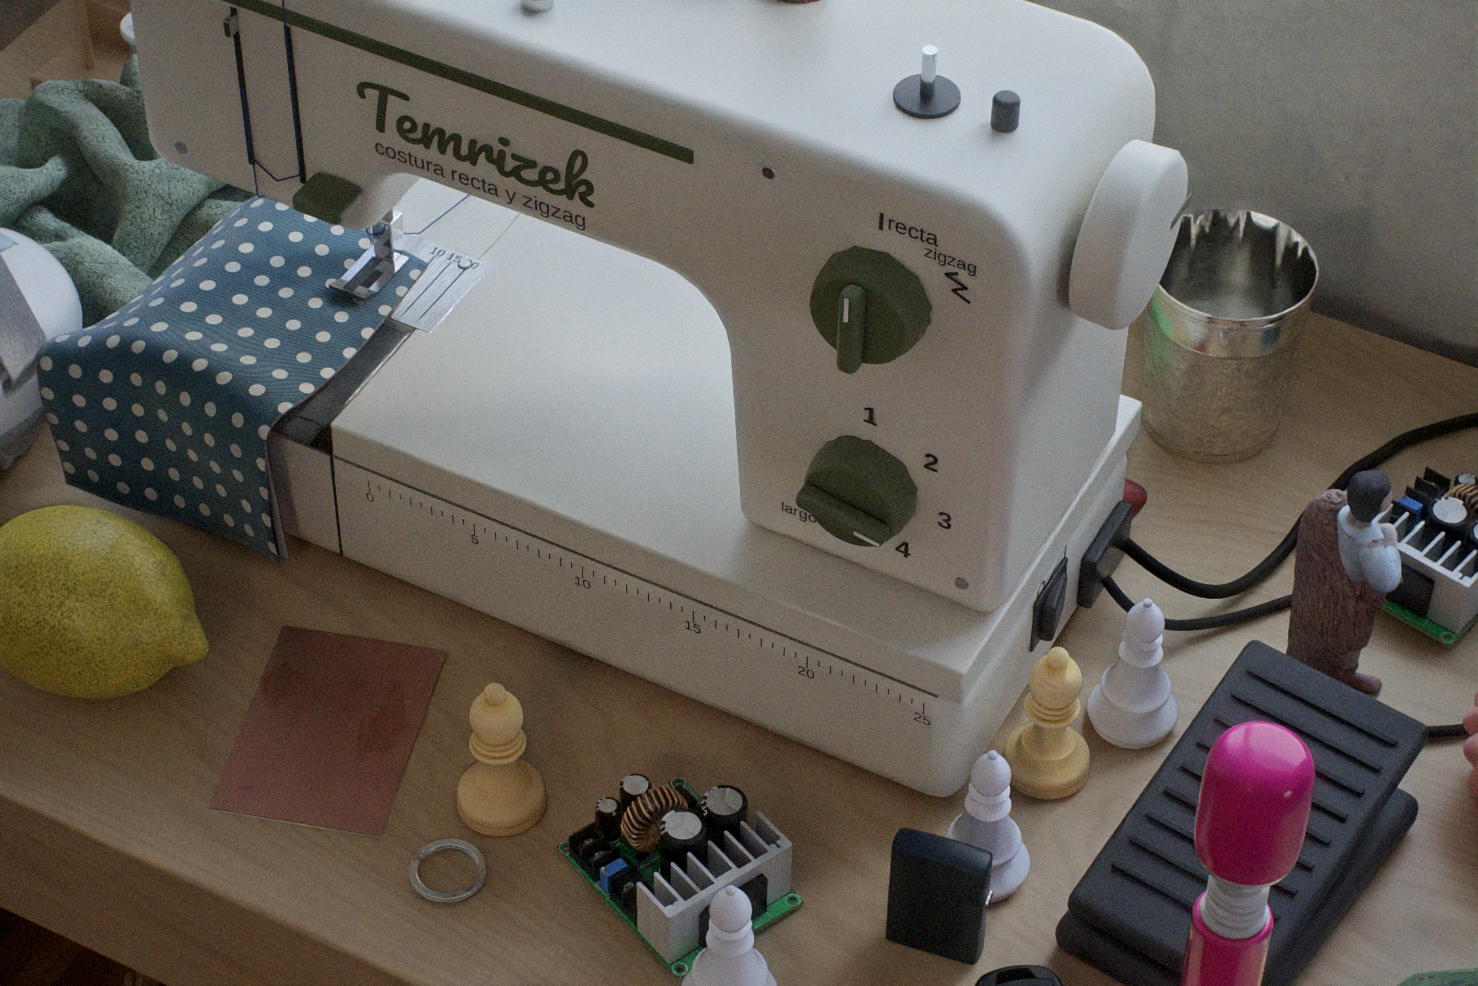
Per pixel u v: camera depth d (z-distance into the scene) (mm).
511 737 1254
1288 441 1445
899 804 1296
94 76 1601
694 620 1285
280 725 1319
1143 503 1388
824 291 1148
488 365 1344
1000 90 1157
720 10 1189
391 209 1371
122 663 1291
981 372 1160
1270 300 1437
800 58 1169
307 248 1390
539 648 1353
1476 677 1347
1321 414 1457
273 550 1352
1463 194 1463
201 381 1333
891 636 1240
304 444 1335
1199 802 1045
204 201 1507
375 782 1299
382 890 1262
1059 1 1504
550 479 1298
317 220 1403
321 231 1398
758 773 1306
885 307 1139
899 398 1189
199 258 1389
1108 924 1219
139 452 1376
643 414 1325
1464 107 1433
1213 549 1397
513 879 1267
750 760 1311
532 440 1313
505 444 1311
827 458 1209
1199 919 1084
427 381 1337
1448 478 1404
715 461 1306
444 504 1320
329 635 1354
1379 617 1370
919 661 1234
